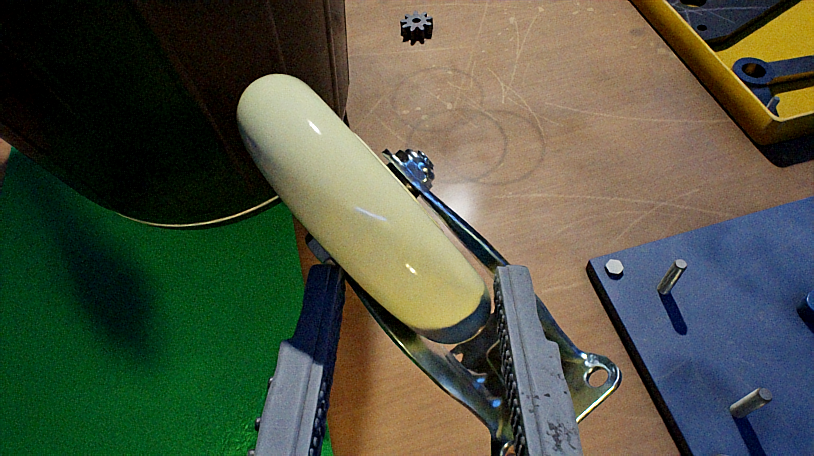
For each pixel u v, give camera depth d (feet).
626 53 1.581
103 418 1.083
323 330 0.529
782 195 1.265
